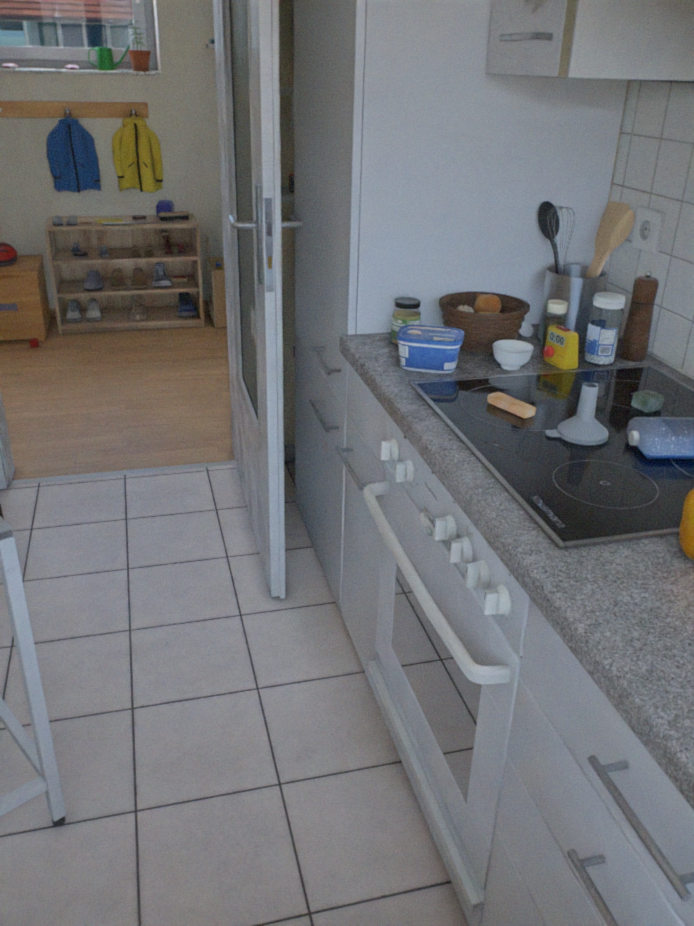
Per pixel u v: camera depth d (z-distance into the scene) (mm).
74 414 3481
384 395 1473
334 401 1943
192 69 4362
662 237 1615
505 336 1652
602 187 1762
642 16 1324
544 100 1647
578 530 1032
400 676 1612
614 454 1236
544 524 1041
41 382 3811
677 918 768
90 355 4167
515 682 1079
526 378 1527
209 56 4354
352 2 1509
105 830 1619
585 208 1774
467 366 1595
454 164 1659
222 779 1739
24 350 4215
